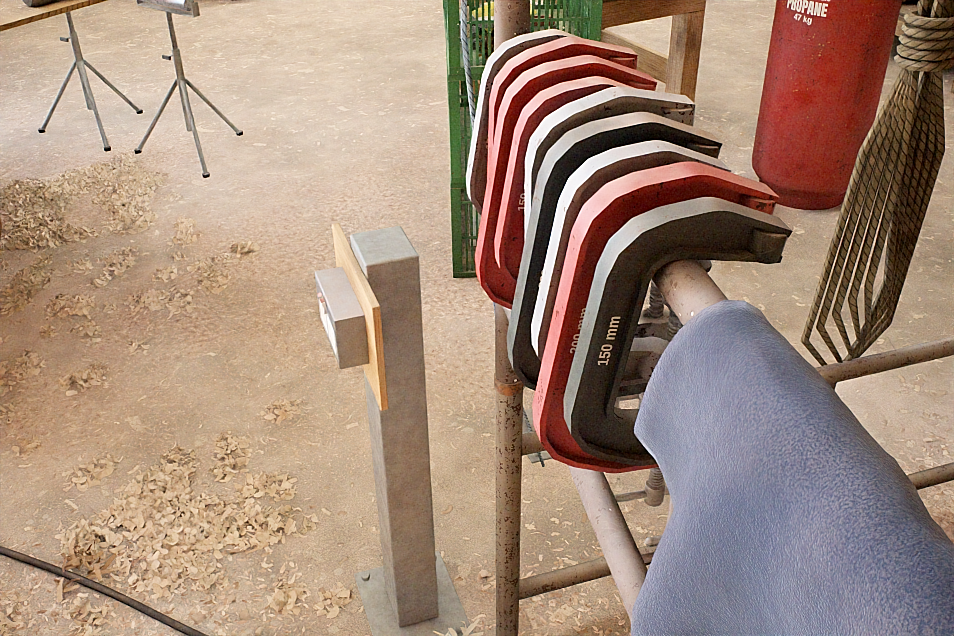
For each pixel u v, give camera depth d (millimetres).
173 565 1866
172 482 2054
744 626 524
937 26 1230
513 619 1643
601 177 726
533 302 842
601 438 735
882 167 1364
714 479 525
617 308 668
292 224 3118
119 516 1971
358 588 1820
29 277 2811
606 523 901
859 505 433
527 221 860
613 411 712
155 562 1867
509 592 1598
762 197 692
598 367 695
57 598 1799
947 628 378
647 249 645
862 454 457
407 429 1485
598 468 815
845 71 2847
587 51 940
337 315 1315
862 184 1385
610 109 809
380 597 1800
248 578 1849
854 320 1512
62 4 1966
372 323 1263
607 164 714
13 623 1757
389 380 1421
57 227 3095
